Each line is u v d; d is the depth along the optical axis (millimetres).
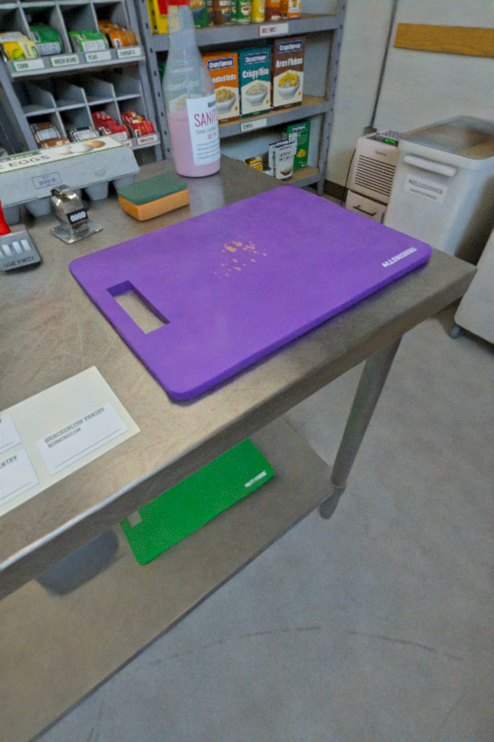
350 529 1062
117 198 610
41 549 241
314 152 2587
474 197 1275
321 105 2213
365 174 1958
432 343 1579
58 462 274
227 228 499
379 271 417
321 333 367
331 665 855
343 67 2132
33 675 672
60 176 546
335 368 357
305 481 914
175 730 788
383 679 835
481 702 805
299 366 337
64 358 353
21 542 238
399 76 1912
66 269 463
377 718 792
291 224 502
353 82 2125
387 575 979
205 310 377
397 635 890
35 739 629
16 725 627
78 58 1342
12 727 625
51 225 548
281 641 888
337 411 1349
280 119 2101
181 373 318
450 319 1684
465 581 964
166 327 361
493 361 1497
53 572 788
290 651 875
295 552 1024
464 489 1134
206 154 638
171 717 802
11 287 439
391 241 463
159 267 436
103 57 1383
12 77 1326
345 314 387
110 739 781
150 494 284
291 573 988
